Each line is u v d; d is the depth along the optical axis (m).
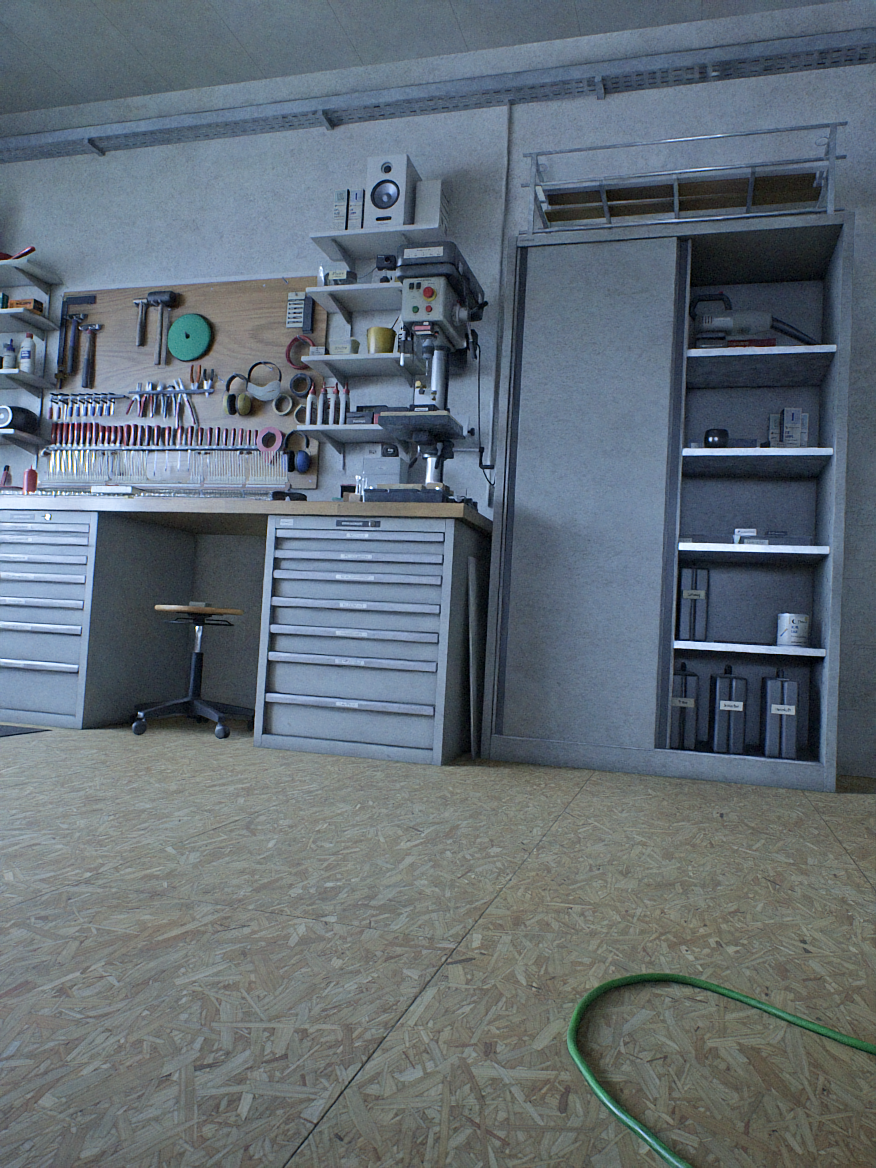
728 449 3.088
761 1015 1.097
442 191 3.745
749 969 1.252
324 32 3.835
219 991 1.078
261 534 3.966
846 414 2.927
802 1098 0.899
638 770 3.041
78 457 3.988
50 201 4.495
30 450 4.378
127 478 3.921
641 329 3.138
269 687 3.197
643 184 3.290
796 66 3.488
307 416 3.762
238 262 4.167
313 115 4.001
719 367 3.253
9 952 1.163
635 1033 1.027
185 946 1.219
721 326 3.148
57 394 4.339
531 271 3.264
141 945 1.214
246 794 2.305
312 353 3.770
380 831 1.972
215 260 4.203
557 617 3.157
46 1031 0.952
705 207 3.436
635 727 3.058
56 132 4.350
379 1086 0.876
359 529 3.113
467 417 3.350
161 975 1.117
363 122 4.031
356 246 3.835
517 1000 1.101
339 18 3.741
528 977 1.177
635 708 3.062
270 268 4.118
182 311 4.213
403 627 3.070
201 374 4.162
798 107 3.503
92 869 1.558
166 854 1.683
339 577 3.122
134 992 1.062
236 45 3.955
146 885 1.484
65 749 2.881
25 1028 0.956
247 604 4.042
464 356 3.594
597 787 2.722
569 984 1.161
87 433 4.274
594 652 3.113
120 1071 0.877
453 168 3.895
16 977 1.086
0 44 4.041
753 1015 1.096
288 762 2.871
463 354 3.588
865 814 2.518
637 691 3.064
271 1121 0.804
